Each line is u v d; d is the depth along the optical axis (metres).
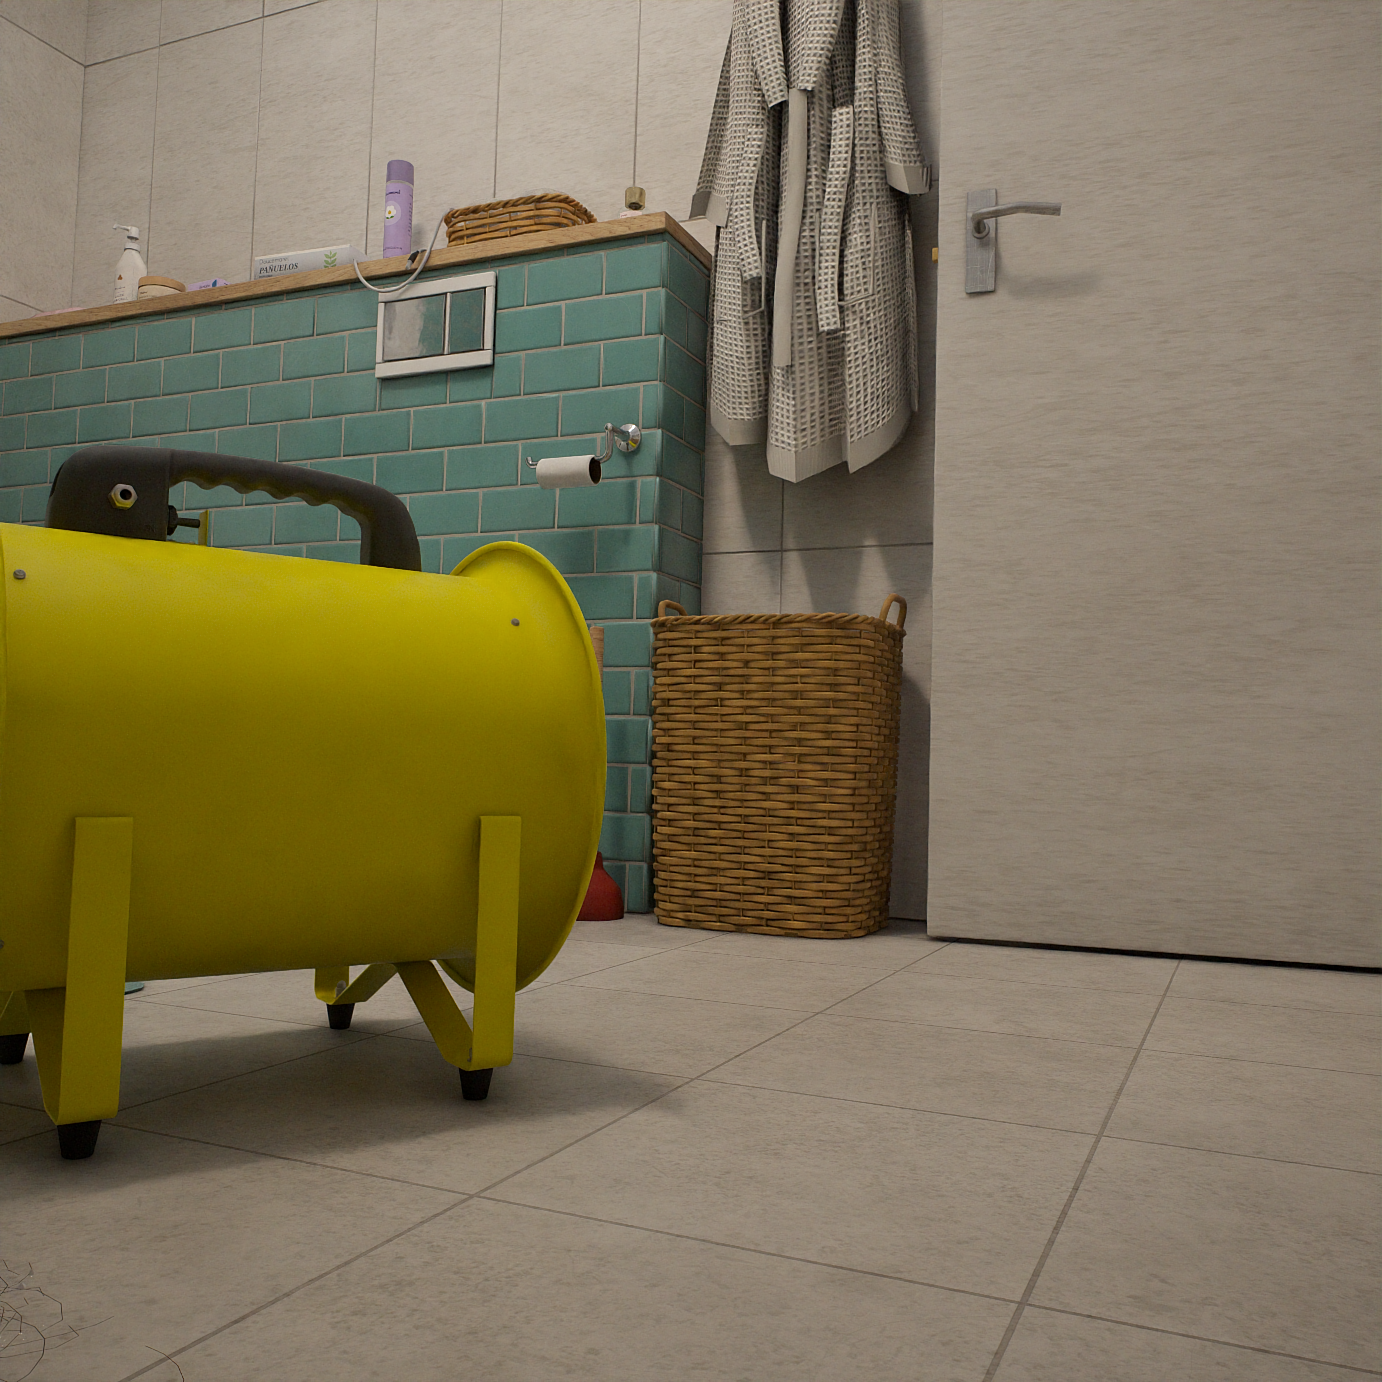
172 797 0.774
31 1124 0.815
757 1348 0.531
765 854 1.807
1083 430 1.766
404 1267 0.605
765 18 2.047
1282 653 1.660
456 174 2.482
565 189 2.376
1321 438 1.661
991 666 1.788
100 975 0.742
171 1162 0.748
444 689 0.891
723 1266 0.617
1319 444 1.661
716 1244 0.644
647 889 2.015
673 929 1.842
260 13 2.723
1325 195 1.678
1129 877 1.707
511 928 0.900
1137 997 1.388
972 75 1.853
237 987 1.302
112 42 2.906
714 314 2.091
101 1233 0.637
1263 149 1.709
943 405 1.836
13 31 2.769
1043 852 1.747
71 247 2.904
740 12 2.079
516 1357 0.517
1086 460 1.762
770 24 2.045
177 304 2.502
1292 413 1.675
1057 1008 1.311
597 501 2.097
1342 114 1.678
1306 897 1.632
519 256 2.193
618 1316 0.558
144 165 2.838
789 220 2.007
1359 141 1.668
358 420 2.313
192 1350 0.516
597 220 2.343
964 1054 1.088
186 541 2.467
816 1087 0.963
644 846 2.023
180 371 2.503
